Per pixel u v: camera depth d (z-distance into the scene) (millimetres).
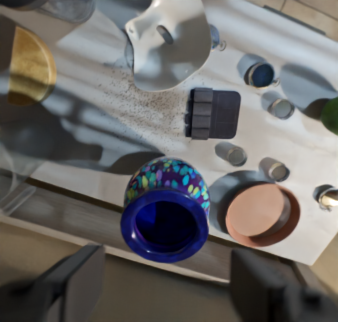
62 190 587
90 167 495
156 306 397
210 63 417
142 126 461
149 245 331
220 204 525
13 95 415
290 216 525
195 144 474
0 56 417
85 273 74
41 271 380
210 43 375
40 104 448
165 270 475
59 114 454
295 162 485
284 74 422
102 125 461
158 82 408
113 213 526
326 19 1129
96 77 428
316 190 509
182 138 469
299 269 559
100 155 485
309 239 558
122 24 396
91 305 82
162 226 417
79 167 496
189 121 453
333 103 399
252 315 72
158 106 446
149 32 388
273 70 409
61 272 65
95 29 399
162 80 408
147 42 400
